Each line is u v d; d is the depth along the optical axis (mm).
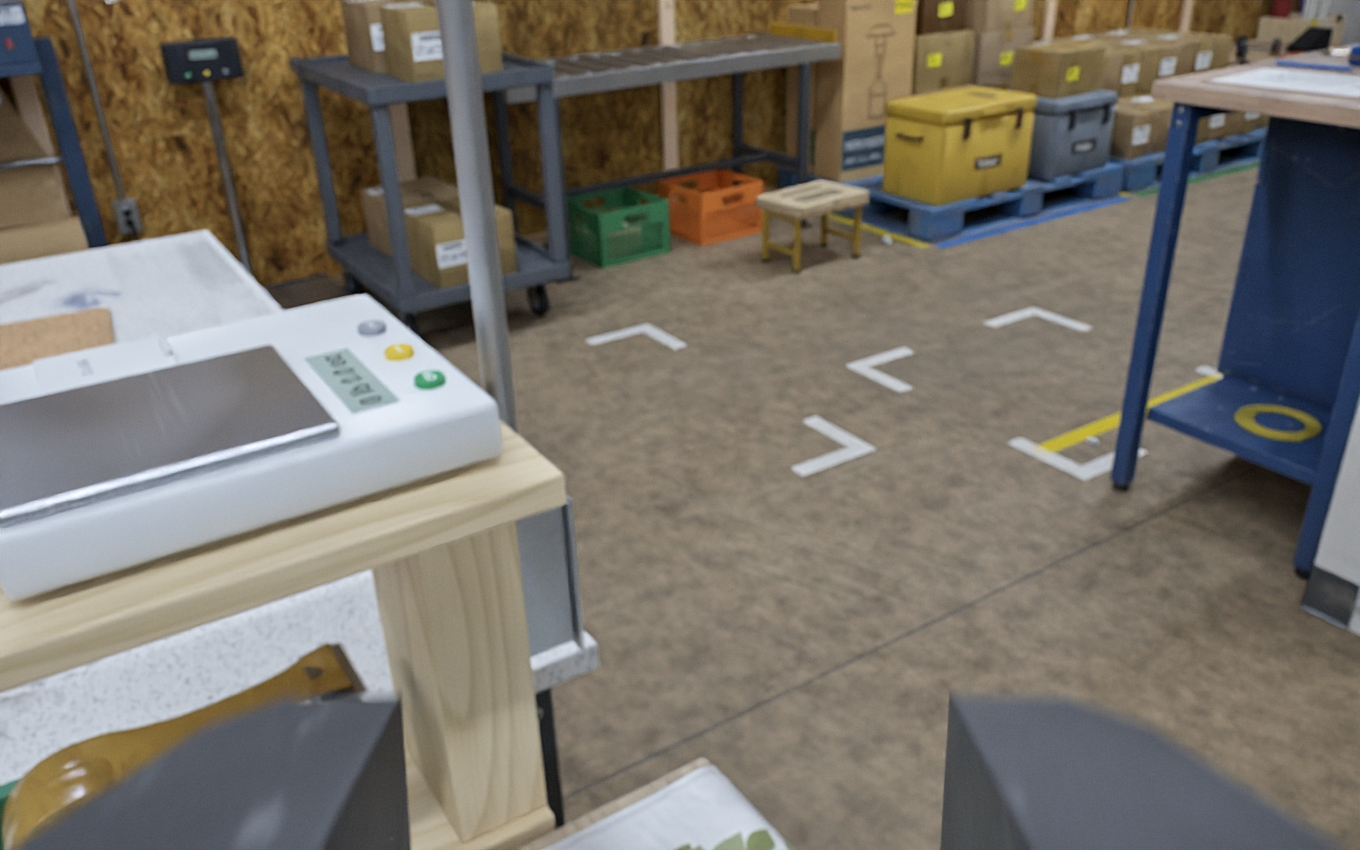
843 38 4551
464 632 618
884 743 1859
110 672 845
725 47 4485
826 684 2003
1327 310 2410
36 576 435
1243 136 5417
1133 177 4980
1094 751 83
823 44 4419
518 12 4231
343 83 3267
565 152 4556
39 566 434
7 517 427
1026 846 72
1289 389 2532
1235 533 2409
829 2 4565
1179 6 6347
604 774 1818
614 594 2285
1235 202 4808
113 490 445
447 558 593
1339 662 2005
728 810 689
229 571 460
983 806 82
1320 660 2012
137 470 454
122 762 588
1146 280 2371
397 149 4149
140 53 3592
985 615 2173
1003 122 4422
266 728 88
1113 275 3992
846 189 4232
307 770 81
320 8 3840
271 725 88
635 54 4351
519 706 661
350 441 489
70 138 3450
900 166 4516
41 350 1467
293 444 480
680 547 2440
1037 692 1962
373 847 84
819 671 2037
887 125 4518
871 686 1993
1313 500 2178
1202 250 4216
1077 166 4779
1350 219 2318
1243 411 2451
